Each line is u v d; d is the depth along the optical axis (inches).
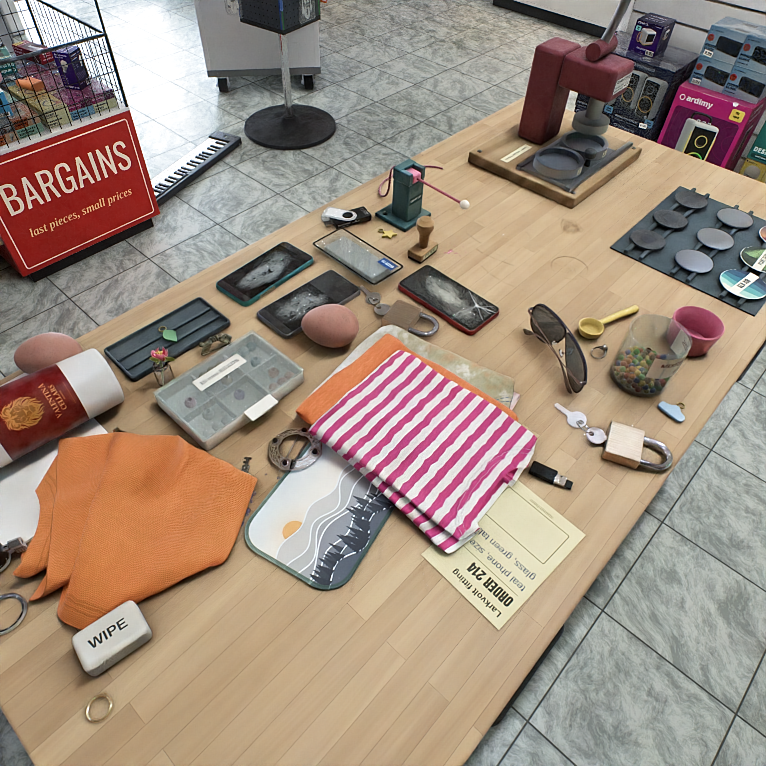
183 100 128.12
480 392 29.03
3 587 23.08
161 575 22.86
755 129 94.13
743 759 49.83
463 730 20.26
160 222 98.34
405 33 157.43
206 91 131.32
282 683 21.09
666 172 45.23
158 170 109.05
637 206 42.01
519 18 167.25
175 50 146.00
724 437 72.01
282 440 27.62
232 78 136.13
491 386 29.68
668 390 30.67
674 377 31.28
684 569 60.77
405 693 20.97
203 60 142.43
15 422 24.91
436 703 20.79
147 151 113.47
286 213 100.98
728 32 82.26
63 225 84.91
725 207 42.00
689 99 88.47
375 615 22.74
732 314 34.69
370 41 153.09
